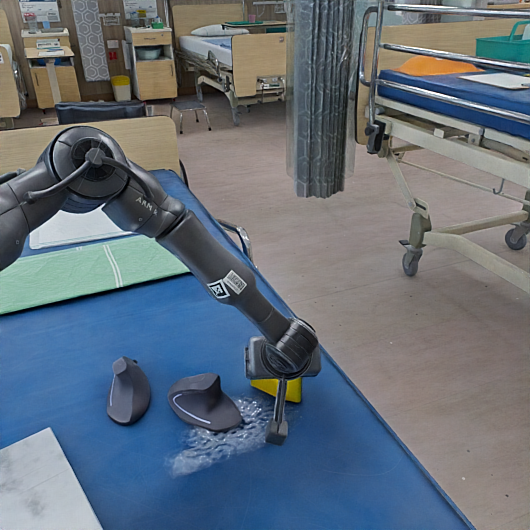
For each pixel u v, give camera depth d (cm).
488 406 178.4
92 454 70.8
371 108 230.7
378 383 188.7
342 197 353.8
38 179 44.6
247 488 66.0
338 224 314.1
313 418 76.2
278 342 58.4
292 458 70.0
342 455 70.4
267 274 260.6
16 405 79.2
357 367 196.6
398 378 191.0
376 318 225.1
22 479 65.2
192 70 635.9
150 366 86.2
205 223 139.4
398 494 65.1
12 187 43.5
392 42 236.8
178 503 64.1
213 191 368.0
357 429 74.4
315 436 73.3
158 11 630.8
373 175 392.7
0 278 111.4
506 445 163.5
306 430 74.2
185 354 88.9
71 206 48.1
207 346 90.9
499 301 236.0
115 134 177.8
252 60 477.8
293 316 102.0
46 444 70.0
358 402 79.2
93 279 110.3
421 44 243.1
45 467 66.7
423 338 212.2
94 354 89.5
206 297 106.0
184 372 84.8
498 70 221.0
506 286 247.4
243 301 55.3
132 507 63.7
